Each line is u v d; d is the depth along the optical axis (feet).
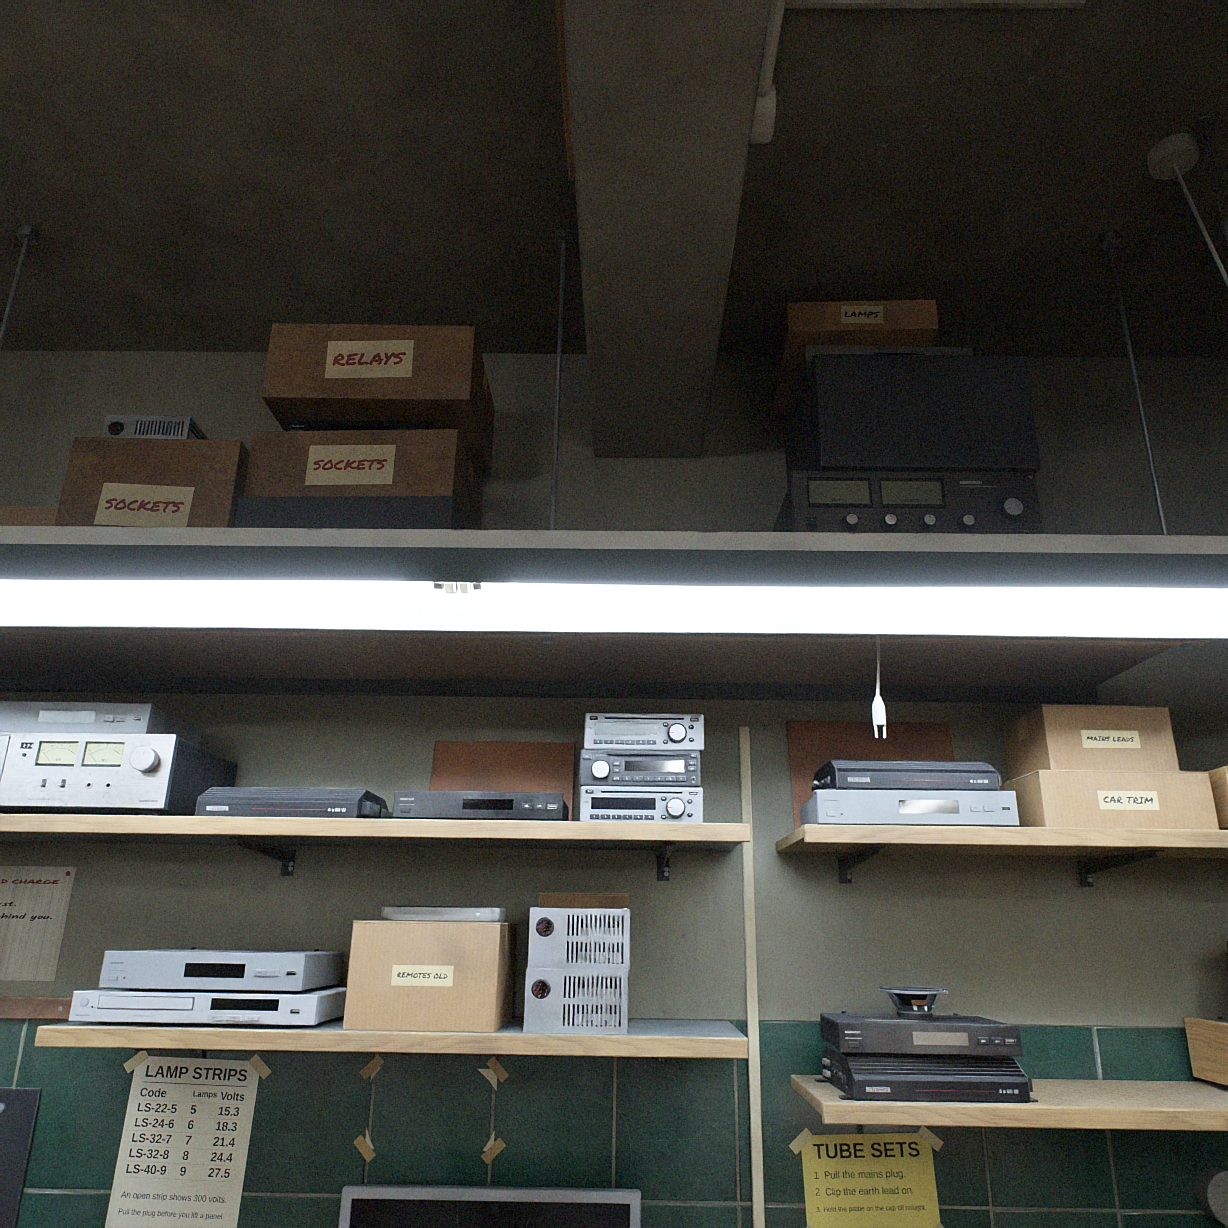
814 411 5.152
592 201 4.025
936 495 4.977
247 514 4.985
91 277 5.787
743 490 6.132
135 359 6.507
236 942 5.258
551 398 6.371
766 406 6.333
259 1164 4.901
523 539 3.801
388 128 4.674
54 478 6.214
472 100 4.508
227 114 4.606
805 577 3.539
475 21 4.115
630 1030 4.529
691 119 3.611
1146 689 5.673
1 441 6.308
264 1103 4.994
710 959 5.203
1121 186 4.967
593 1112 4.964
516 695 5.647
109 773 4.677
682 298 4.635
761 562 3.617
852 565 3.598
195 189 5.080
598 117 3.608
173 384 6.438
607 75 3.430
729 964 5.194
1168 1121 4.135
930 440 5.002
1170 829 4.479
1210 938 5.211
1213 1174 4.749
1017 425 5.029
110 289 5.894
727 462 6.200
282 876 5.372
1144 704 5.643
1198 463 6.161
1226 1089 4.718
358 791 4.759
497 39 4.197
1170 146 4.634
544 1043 4.264
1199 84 4.367
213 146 4.797
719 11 3.185
